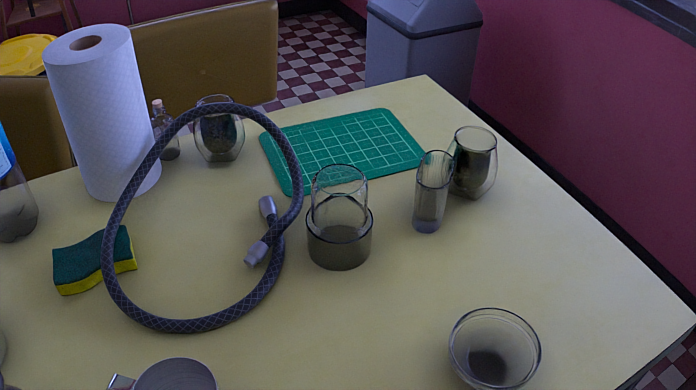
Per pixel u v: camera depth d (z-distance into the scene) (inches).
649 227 68.79
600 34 67.10
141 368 20.93
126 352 21.47
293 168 29.50
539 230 27.84
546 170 86.10
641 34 60.72
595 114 72.74
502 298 24.32
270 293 24.34
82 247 24.73
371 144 33.26
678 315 23.23
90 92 24.09
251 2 47.21
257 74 50.46
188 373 17.83
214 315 22.51
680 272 65.11
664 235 66.50
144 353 21.51
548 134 83.42
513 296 24.41
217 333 22.53
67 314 22.75
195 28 45.03
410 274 25.41
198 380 18.23
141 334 22.24
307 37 130.69
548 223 28.27
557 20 73.64
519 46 83.19
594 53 69.27
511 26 83.32
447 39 79.99
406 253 26.45
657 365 60.60
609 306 23.84
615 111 69.04
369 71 91.40
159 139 28.01
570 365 21.41
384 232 27.55
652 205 67.32
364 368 21.44
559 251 26.66
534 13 77.51
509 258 26.27
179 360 17.07
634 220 71.19
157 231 27.17
